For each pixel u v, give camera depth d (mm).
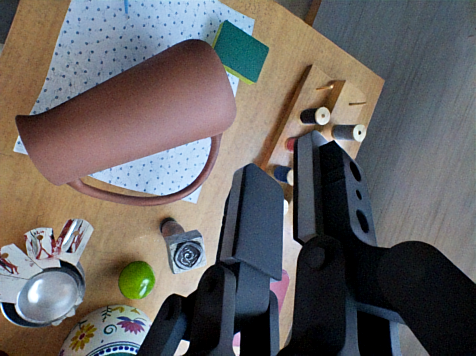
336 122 527
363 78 590
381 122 801
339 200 80
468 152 593
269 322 94
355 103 519
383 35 907
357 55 978
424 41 773
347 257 66
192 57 349
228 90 361
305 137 96
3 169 385
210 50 358
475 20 683
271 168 519
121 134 343
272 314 96
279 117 530
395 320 68
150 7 426
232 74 483
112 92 341
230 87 364
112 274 455
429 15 789
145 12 424
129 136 346
